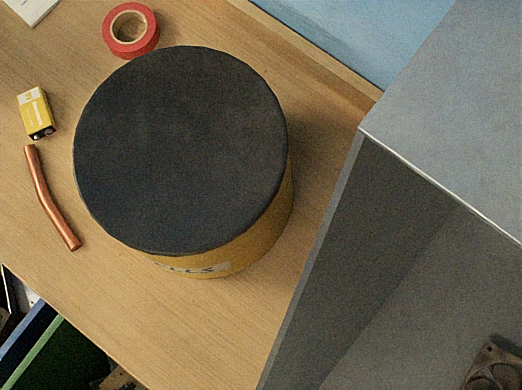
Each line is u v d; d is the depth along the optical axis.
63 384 1.476
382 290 0.702
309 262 0.431
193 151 0.782
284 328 0.477
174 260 0.801
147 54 0.809
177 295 0.888
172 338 0.878
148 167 0.783
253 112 0.785
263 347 0.866
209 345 0.873
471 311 0.754
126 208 0.776
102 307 0.894
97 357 1.533
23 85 0.964
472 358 0.744
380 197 0.464
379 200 0.467
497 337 0.746
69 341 1.395
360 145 0.365
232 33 0.951
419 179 0.530
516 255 0.761
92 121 0.800
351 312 0.635
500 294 0.754
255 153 0.775
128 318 0.888
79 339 1.423
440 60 0.361
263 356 0.864
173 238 0.765
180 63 0.804
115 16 0.951
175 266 0.832
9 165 0.943
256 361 0.864
